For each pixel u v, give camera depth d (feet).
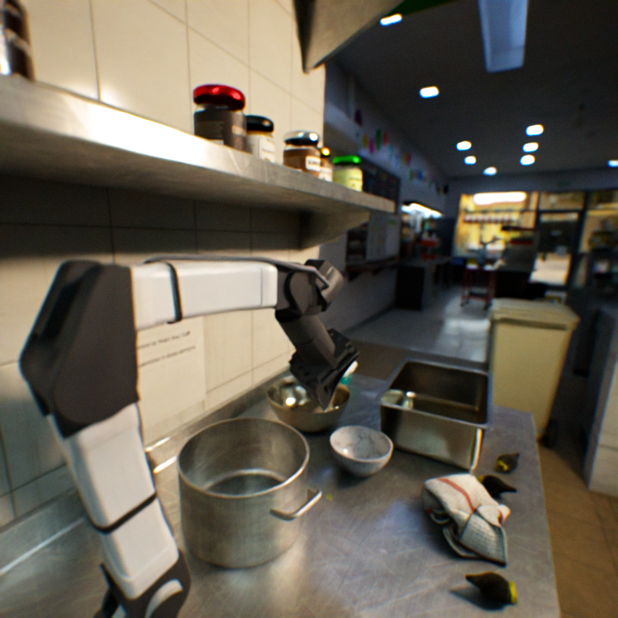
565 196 83.244
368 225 17.340
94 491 0.996
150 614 1.148
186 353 2.639
